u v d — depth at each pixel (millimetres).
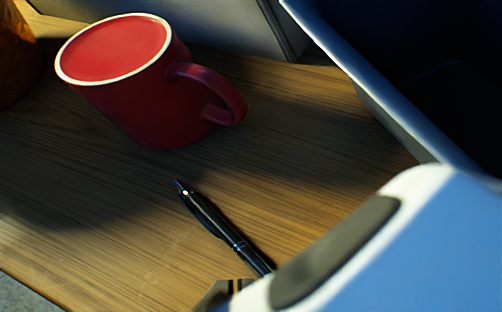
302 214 370
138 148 443
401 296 88
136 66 369
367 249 91
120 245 384
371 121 411
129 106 383
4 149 475
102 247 386
